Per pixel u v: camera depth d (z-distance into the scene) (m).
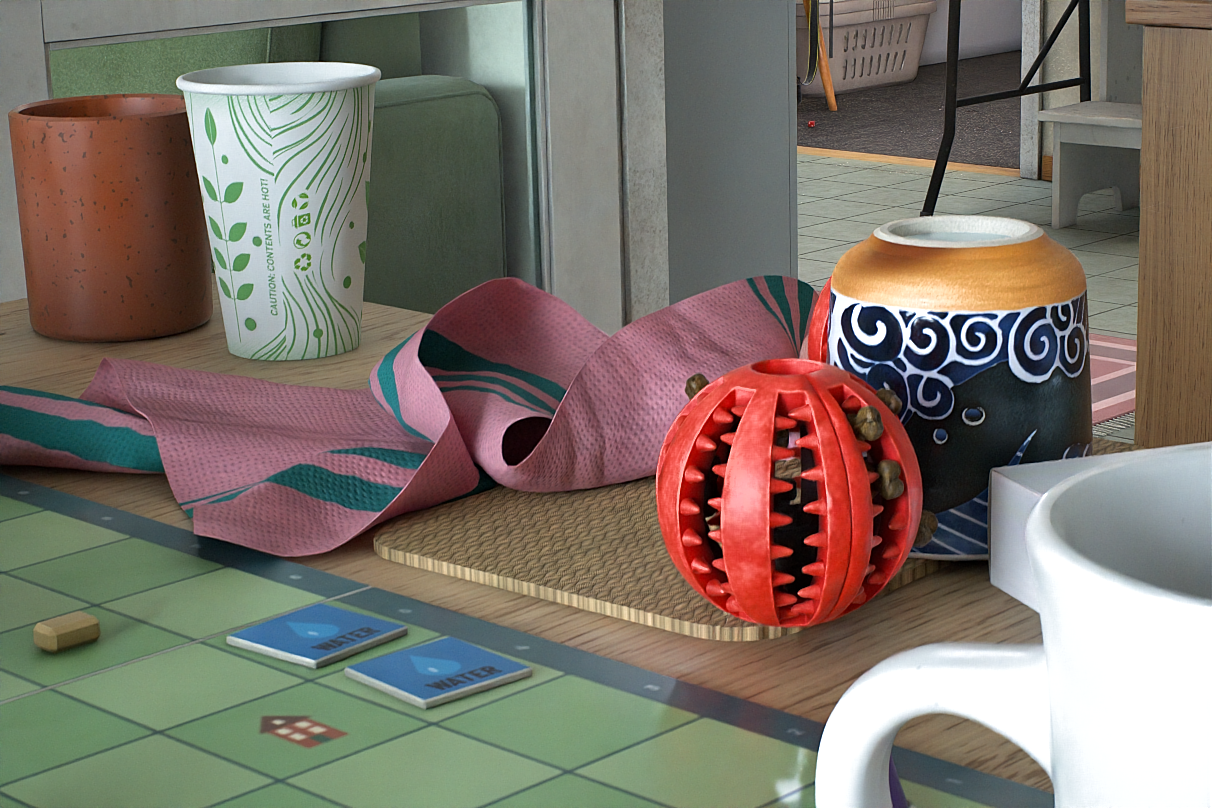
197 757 0.593
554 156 3.071
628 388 0.795
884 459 0.647
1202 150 2.085
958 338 0.705
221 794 0.571
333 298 1.004
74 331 1.043
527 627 0.684
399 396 0.840
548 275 3.103
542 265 3.101
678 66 3.424
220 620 0.690
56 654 0.666
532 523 0.765
